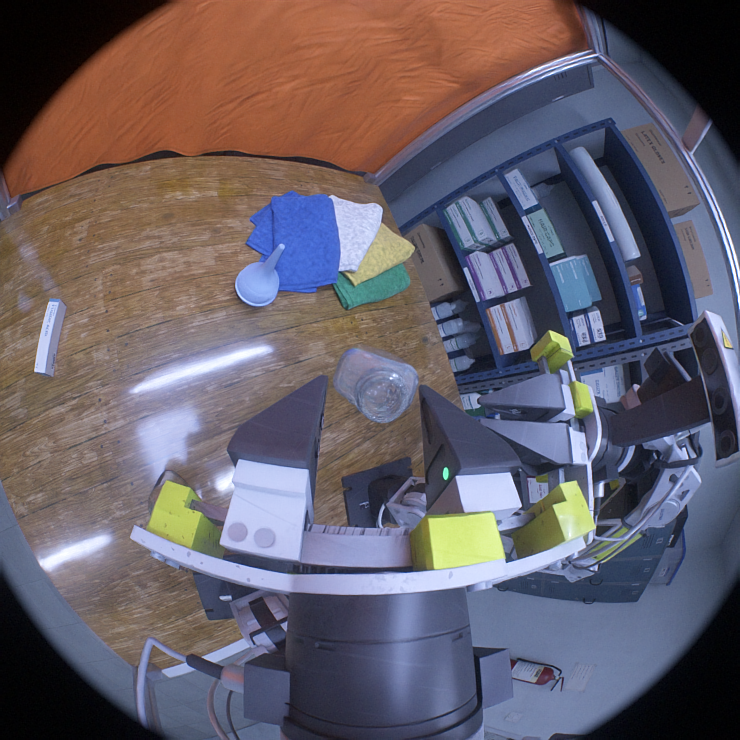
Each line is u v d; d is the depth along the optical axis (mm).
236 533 54
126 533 191
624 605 584
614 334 929
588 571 169
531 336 1101
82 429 184
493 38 145
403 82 315
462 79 293
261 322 399
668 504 90
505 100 458
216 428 325
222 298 359
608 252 674
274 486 65
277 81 238
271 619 177
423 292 712
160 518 57
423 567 50
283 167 469
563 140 515
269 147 418
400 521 408
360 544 62
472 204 963
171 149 280
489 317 1090
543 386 140
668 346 503
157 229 284
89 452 185
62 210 135
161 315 290
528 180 1000
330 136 466
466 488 72
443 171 1328
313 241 439
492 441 88
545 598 1140
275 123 348
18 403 97
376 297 547
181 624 182
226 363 351
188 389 307
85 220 181
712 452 455
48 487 115
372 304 570
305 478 69
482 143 1063
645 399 119
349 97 340
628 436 111
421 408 123
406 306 648
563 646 628
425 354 661
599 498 129
